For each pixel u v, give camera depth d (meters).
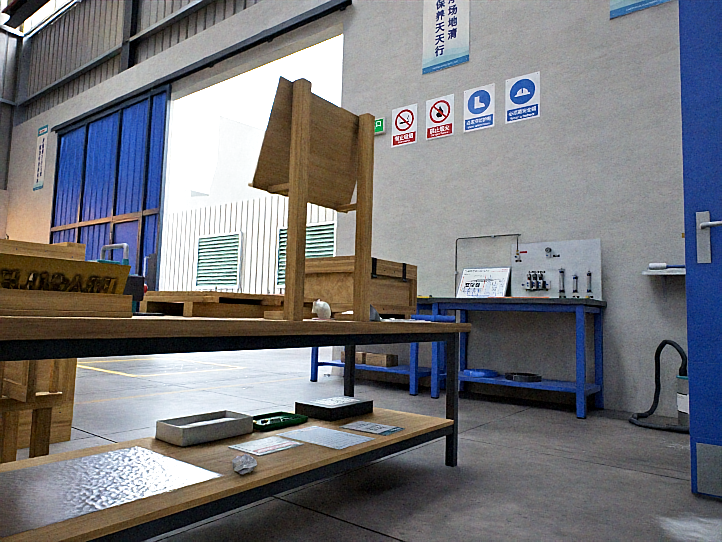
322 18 6.051
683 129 2.070
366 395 4.150
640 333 3.759
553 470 2.226
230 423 1.814
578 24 4.229
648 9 3.917
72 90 10.527
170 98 7.802
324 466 1.581
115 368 5.473
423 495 1.865
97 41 10.032
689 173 2.045
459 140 4.805
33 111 11.708
